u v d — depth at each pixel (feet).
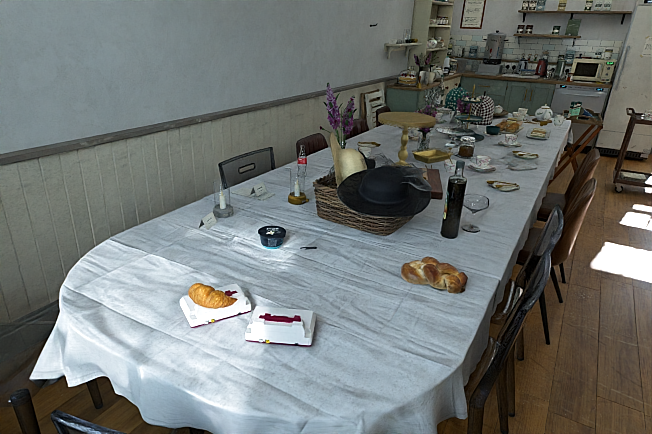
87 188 7.836
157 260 5.305
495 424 6.437
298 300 4.655
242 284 4.895
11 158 6.614
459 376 3.969
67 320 4.257
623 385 7.263
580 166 10.370
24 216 7.050
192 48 9.307
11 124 6.744
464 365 4.371
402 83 17.613
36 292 7.493
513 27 22.074
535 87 20.574
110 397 6.629
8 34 6.465
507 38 22.321
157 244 5.670
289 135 12.814
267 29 11.195
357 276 5.137
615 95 19.235
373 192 5.719
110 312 4.363
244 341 4.040
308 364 3.801
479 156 9.132
